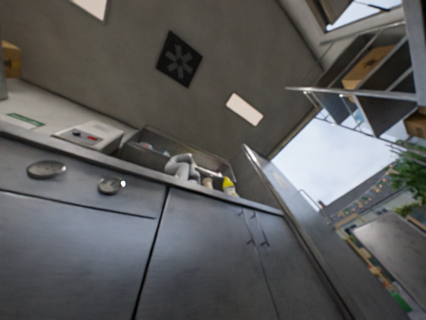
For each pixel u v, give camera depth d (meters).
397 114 0.933
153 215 0.370
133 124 1.563
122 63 1.203
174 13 1.061
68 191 0.295
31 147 0.318
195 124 1.694
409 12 0.295
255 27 1.202
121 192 0.368
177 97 1.466
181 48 1.211
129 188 0.392
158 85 1.364
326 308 0.447
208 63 1.320
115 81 1.278
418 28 0.309
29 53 1.035
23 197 0.241
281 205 0.912
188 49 1.224
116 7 0.981
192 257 0.340
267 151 2.183
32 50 1.028
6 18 0.884
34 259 0.195
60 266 0.206
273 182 1.114
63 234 0.237
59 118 1.046
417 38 0.329
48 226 0.233
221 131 1.818
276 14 1.165
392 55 0.665
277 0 1.099
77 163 0.358
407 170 5.185
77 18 0.975
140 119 1.542
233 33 1.205
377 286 0.678
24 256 0.191
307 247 0.681
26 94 1.029
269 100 1.660
